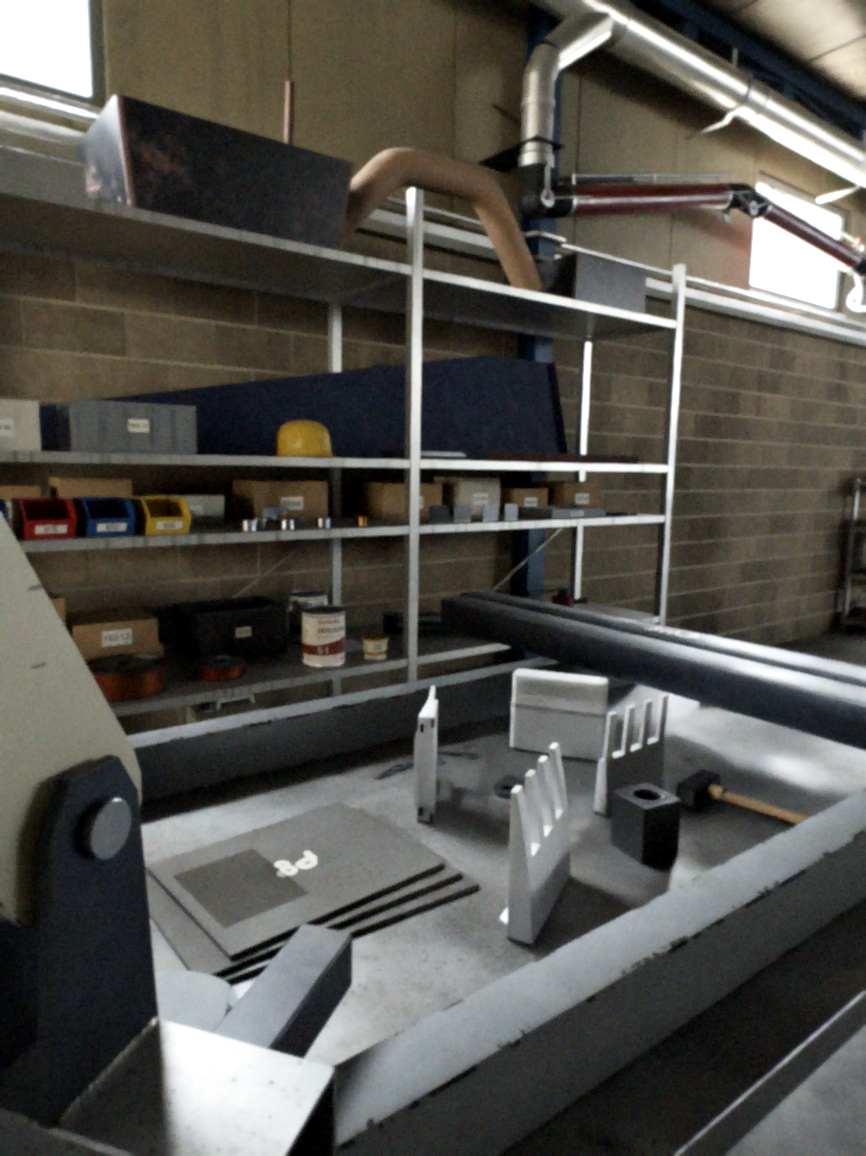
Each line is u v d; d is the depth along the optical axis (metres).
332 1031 0.912
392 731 1.863
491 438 4.233
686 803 1.532
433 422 4.003
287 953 0.772
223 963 1.009
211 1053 0.613
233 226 2.767
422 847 1.325
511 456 3.704
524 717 1.816
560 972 0.842
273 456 3.111
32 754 0.533
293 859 1.262
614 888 1.234
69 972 0.549
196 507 3.102
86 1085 0.573
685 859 1.330
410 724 1.894
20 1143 0.552
